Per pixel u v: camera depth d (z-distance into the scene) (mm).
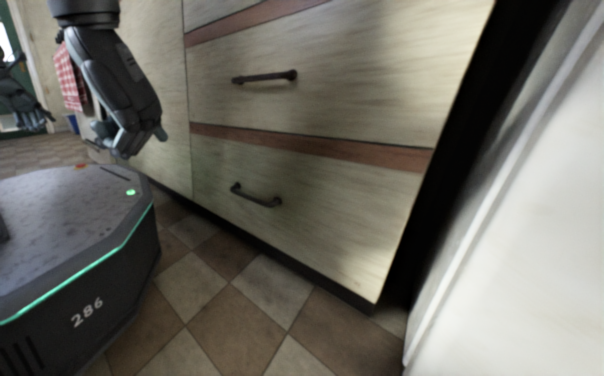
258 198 496
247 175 504
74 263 296
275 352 380
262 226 510
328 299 466
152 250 485
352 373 348
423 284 360
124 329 399
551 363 189
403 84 265
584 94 150
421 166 270
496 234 192
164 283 531
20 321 251
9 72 634
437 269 309
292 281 514
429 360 254
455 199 347
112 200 463
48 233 363
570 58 178
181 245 658
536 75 221
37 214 426
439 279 284
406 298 459
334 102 327
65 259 302
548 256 174
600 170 151
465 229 253
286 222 453
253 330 416
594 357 174
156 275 556
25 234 365
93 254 313
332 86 323
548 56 212
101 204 449
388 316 427
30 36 2653
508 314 197
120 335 423
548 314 182
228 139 519
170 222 779
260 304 465
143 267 435
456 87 235
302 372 352
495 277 197
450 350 235
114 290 352
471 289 211
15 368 265
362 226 342
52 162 1621
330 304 456
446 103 243
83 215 412
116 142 230
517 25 386
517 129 214
